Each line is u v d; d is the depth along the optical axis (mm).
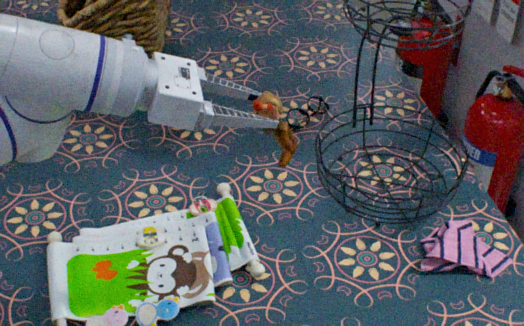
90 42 934
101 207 1397
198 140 1566
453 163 1464
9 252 1298
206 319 1199
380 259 1313
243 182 1465
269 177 1479
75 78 919
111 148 1537
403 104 1691
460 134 2098
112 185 1447
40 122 984
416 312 1220
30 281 1247
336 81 1756
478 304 1235
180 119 981
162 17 1833
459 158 1435
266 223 1377
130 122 1608
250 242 1300
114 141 1555
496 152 1680
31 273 1262
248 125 1020
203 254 1287
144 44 1693
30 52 896
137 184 1452
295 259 1309
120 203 1408
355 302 1235
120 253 1293
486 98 1693
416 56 1956
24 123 986
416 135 1601
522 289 1263
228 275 1245
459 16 1995
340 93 1718
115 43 954
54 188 1435
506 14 1730
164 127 1598
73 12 1863
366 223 1384
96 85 930
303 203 1423
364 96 1711
